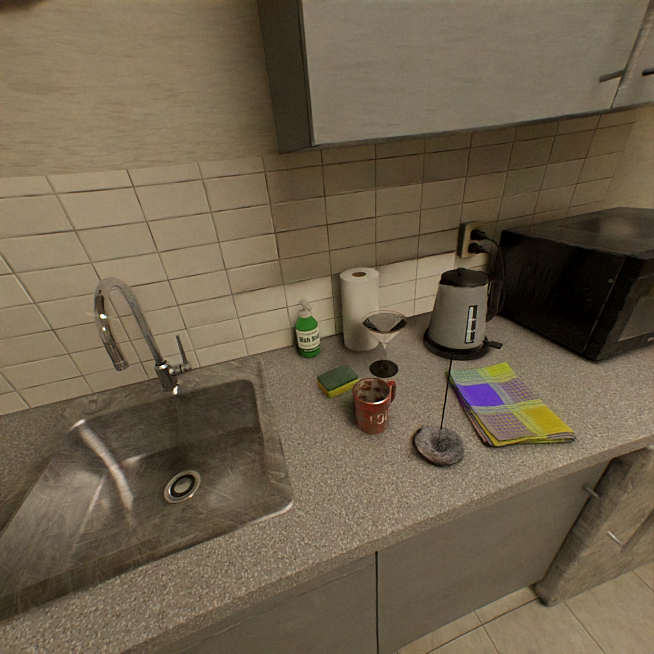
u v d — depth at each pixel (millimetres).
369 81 436
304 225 823
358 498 530
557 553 929
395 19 414
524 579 952
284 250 839
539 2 458
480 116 506
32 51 559
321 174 776
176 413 842
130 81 606
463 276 787
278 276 868
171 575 459
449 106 484
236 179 725
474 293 761
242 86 657
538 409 643
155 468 822
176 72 618
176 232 740
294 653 681
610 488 674
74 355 804
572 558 883
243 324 905
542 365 785
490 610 1062
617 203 1129
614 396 677
